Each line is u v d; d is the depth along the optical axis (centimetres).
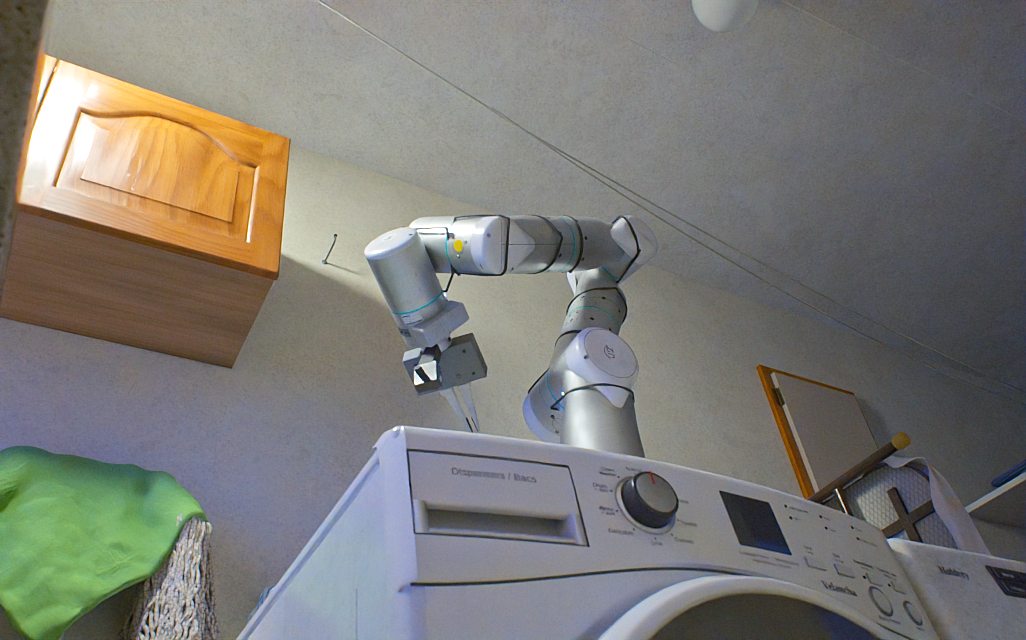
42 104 158.4
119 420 162.8
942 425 318.2
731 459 245.3
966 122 255.7
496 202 260.5
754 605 80.6
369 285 217.7
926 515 190.4
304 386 188.6
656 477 88.8
